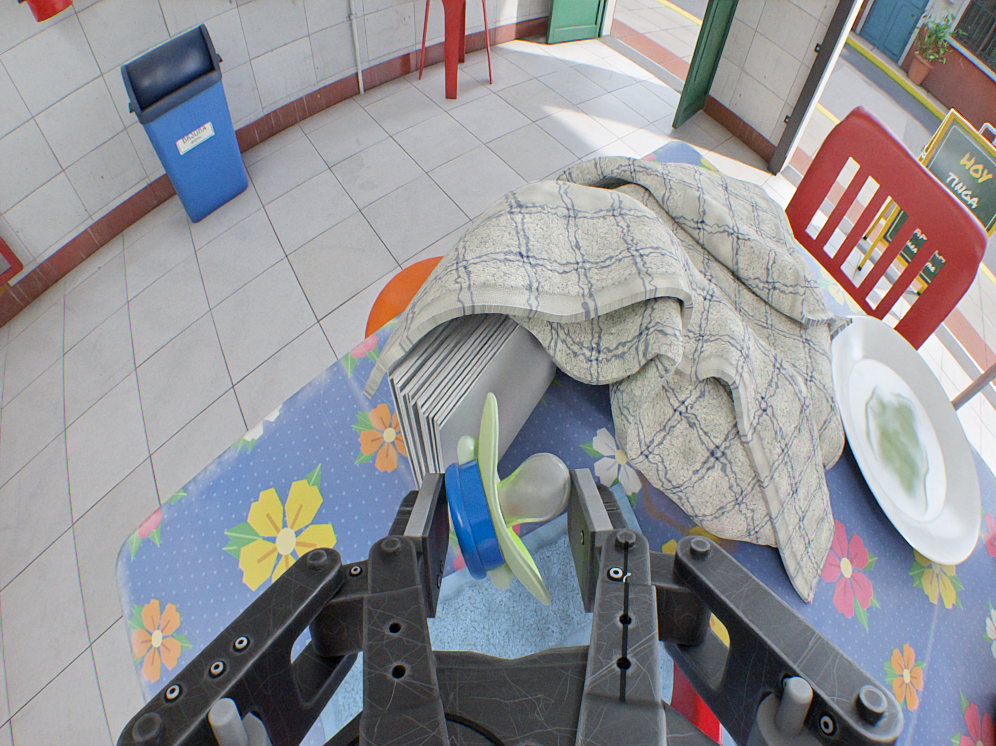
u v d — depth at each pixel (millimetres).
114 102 1077
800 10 1550
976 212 1214
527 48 2379
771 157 2051
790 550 216
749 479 198
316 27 1557
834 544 248
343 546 221
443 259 187
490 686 62
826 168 697
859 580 235
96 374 1021
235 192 1457
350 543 223
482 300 151
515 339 177
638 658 58
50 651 638
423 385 158
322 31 1589
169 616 183
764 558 241
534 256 170
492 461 116
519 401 233
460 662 67
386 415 264
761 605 71
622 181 326
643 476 262
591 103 2075
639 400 176
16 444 852
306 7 1468
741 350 193
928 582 235
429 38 2019
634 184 286
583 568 111
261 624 68
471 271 159
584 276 174
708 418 199
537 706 58
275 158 1613
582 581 113
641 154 1874
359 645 88
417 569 88
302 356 1151
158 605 184
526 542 231
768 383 200
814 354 228
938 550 230
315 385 268
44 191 1000
